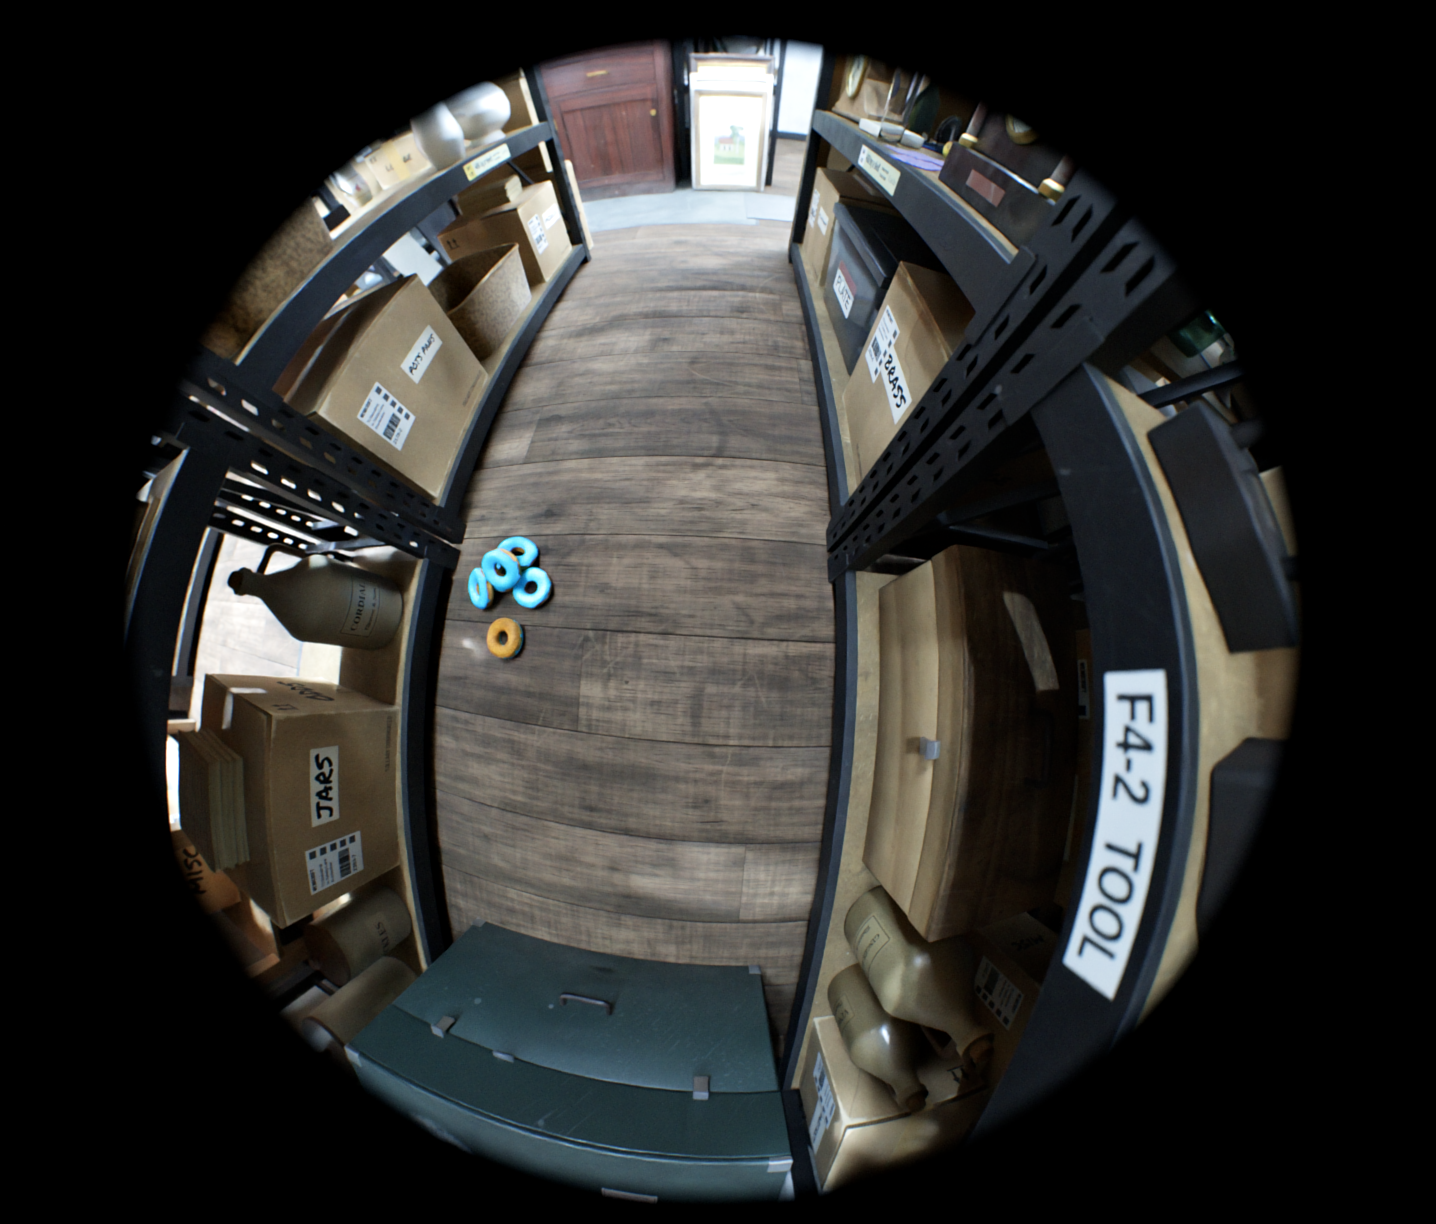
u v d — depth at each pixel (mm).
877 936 379
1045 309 128
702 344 840
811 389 805
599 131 767
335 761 377
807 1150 226
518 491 748
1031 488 298
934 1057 277
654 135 822
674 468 752
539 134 395
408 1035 210
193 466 129
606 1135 159
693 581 704
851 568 599
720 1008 419
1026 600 349
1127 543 108
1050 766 274
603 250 1004
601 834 610
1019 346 167
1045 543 552
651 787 630
